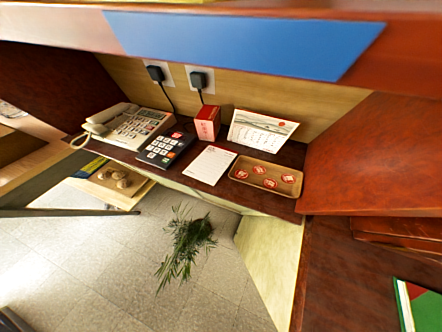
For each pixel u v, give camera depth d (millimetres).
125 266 858
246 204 279
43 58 300
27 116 552
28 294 779
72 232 979
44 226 1004
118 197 984
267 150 364
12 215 415
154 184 1057
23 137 399
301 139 383
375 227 212
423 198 101
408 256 212
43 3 57
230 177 296
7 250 911
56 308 745
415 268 214
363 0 60
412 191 109
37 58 293
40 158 414
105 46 66
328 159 247
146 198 1138
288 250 285
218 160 343
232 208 983
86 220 1030
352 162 187
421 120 129
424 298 183
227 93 329
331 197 191
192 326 705
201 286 800
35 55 289
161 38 52
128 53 63
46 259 881
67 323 711
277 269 288
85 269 849
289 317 201
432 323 169
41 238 955
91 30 61
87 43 68
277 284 263
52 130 497
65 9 56
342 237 241
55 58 314
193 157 357
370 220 224
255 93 302
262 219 551
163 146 346
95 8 52
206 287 797
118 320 718
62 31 67
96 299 767
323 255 225
